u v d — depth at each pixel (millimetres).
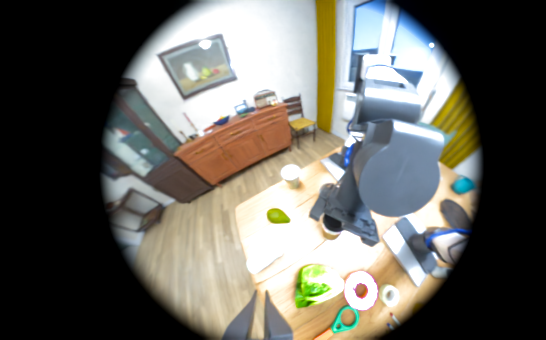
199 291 518
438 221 208
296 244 299
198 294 497
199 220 1091
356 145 121
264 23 702
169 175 877
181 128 960
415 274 138
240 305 480
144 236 858
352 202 127
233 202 1258
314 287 163
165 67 506
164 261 662
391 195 51
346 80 1252
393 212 52
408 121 72
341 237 290
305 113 1946
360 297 148
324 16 696
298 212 380
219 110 1136
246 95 1210
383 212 56
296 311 159
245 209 416
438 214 223
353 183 123
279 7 618
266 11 611
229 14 502
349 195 129
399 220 253
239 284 606
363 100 90
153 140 607
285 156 1776
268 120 1197
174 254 745
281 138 1480
